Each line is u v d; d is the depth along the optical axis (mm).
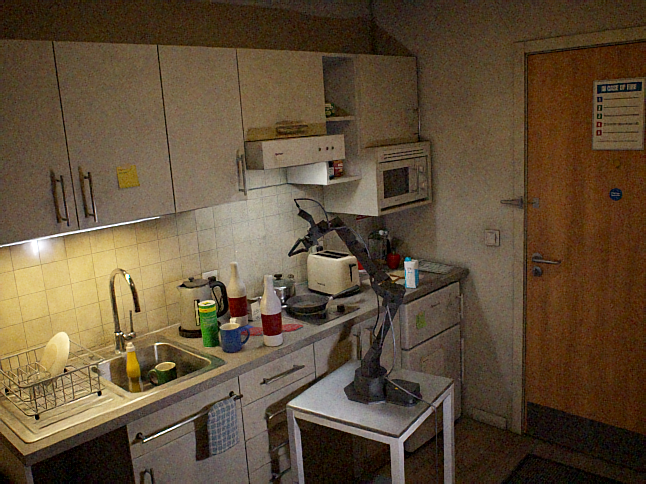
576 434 3011
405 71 3175
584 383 2931
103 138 2007
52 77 1863
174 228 2592
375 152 2944
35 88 1830
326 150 2641
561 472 2861
